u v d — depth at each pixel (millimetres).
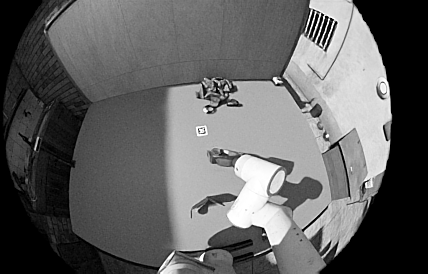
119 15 353
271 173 204
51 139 556
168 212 407
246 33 556
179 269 112
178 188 473
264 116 678
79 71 526
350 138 568
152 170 519
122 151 570
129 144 595
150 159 550
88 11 236
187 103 748
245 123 654
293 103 741
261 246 265
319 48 1034
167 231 351
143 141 606
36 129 434
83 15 237
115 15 343
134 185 470
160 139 613
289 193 404
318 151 501
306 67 1544
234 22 497
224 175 501
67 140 823
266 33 541
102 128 657
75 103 909
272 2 342
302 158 499
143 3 343
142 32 485
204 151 572
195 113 703
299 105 1641
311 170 444
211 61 730
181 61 703
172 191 464
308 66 1481
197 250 294
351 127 660
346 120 775
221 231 349
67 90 722
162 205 424
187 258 171
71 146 877
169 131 639
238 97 770
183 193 460
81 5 174
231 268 147
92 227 275
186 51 646
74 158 513
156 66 701
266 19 454
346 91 710
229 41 608
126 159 545
